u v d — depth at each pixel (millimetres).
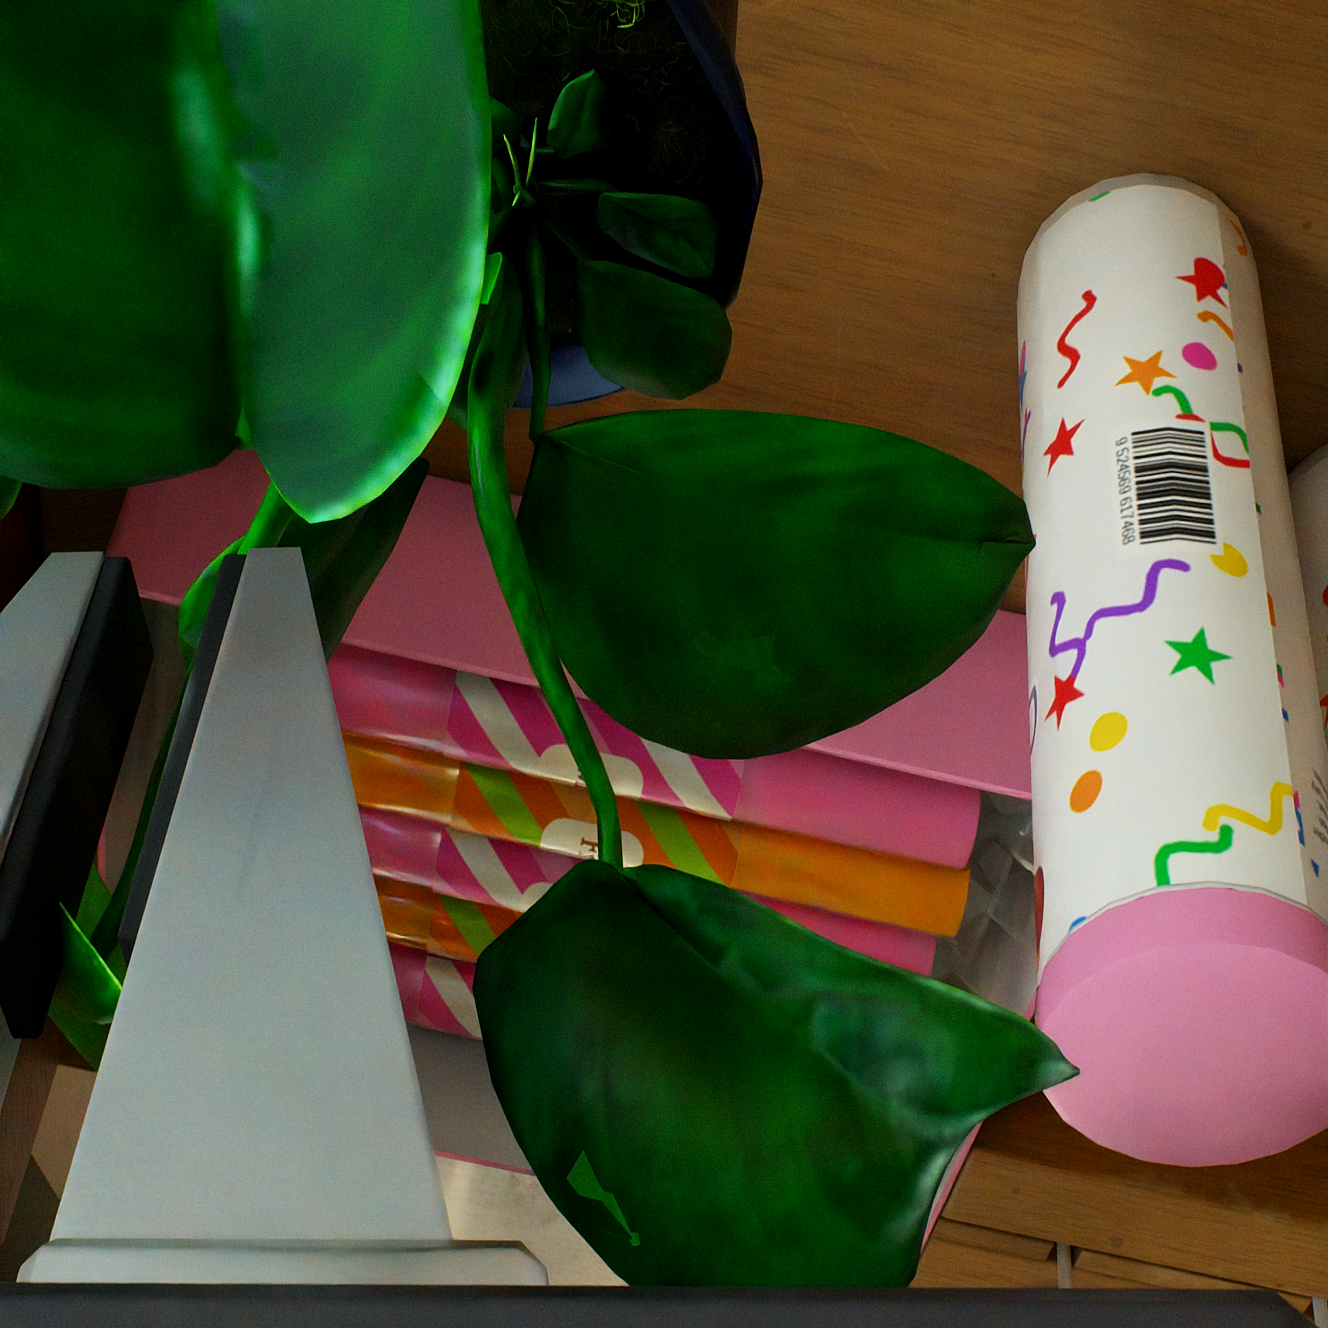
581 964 168
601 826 180
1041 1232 571
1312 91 404
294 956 123
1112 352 387
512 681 456
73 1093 900
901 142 420
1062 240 417
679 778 480
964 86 411
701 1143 163
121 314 125
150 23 121
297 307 129
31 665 143
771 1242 162
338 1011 120
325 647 198
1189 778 321
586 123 190
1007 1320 77
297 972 122
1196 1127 327
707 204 201
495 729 476
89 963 132
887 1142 165
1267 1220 557
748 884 500
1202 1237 565
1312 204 420
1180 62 403
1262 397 387
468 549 475
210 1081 117
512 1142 581
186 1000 121
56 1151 883
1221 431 372
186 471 132
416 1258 106
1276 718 332
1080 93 409
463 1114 584
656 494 186
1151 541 354
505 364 183
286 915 125
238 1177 112
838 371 458
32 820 134
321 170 125
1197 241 406
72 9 118
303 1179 112
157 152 123
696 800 482
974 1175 557
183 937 125
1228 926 303
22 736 138
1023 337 420
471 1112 585
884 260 438
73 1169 114
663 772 479
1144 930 307
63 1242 109
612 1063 165
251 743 136
